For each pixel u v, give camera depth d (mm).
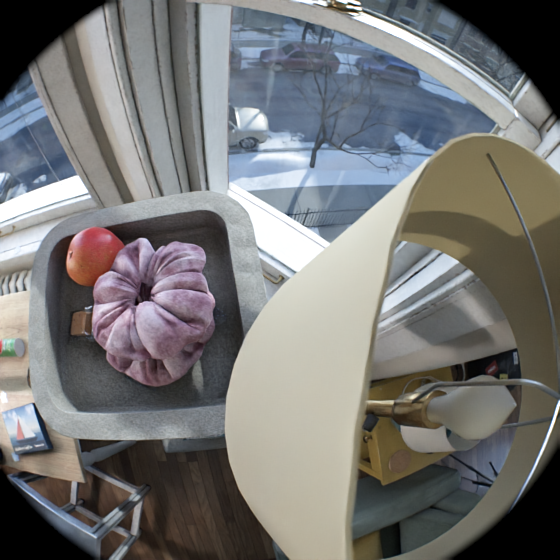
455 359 551
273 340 152
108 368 312
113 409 294
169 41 391
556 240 169
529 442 205
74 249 284
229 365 332
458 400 169
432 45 243
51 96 443
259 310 312
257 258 332
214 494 1284
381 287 68
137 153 604
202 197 353
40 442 626
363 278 81
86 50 371
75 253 282
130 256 314
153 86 463
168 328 256
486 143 117
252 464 133
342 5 231
